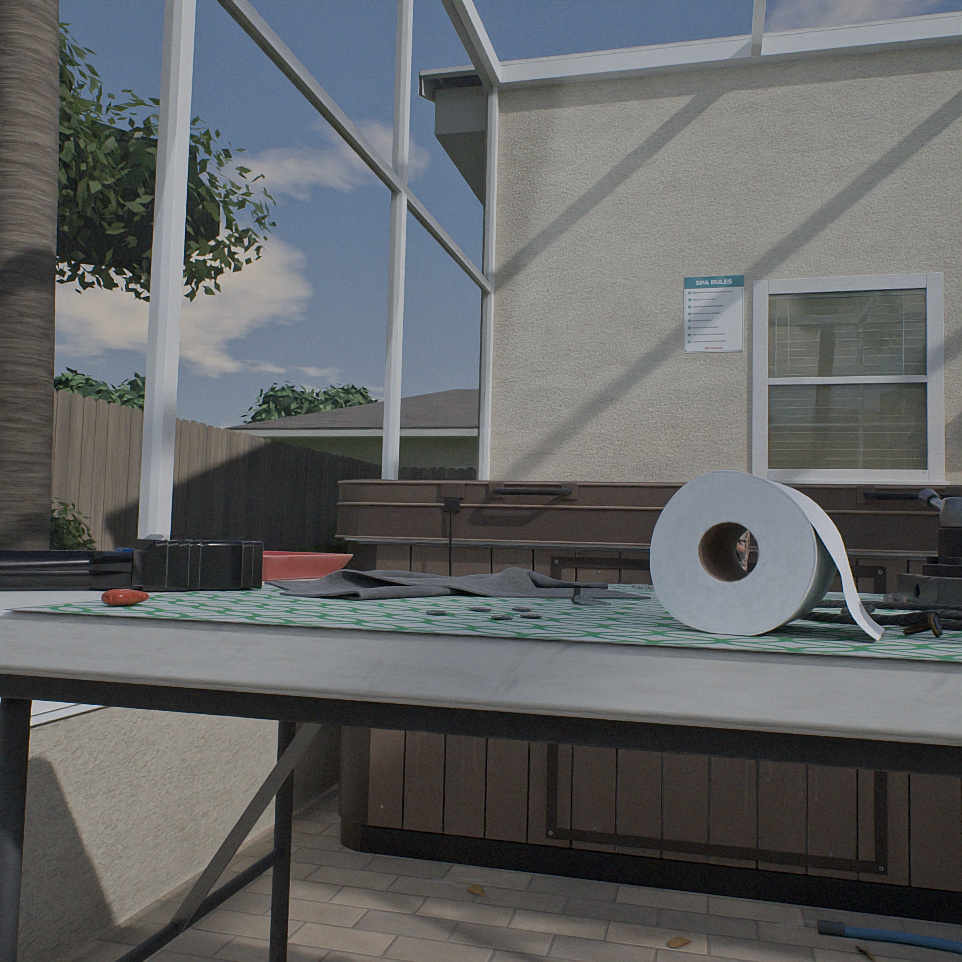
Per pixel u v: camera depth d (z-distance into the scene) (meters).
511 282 4.966
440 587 0.857
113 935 1.766
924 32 4.442
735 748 0.542
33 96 3.985
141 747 1.885
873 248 4.506
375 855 2.242
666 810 2.077
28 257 3.953
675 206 4.769
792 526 0.554
